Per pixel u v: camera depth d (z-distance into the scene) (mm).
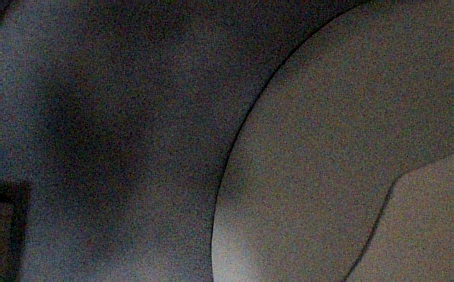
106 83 270
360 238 239
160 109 281
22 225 267
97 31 266
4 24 252
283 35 297
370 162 245
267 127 285
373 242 108
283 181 270
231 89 292
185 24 279
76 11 261
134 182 282
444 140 230
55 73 262
